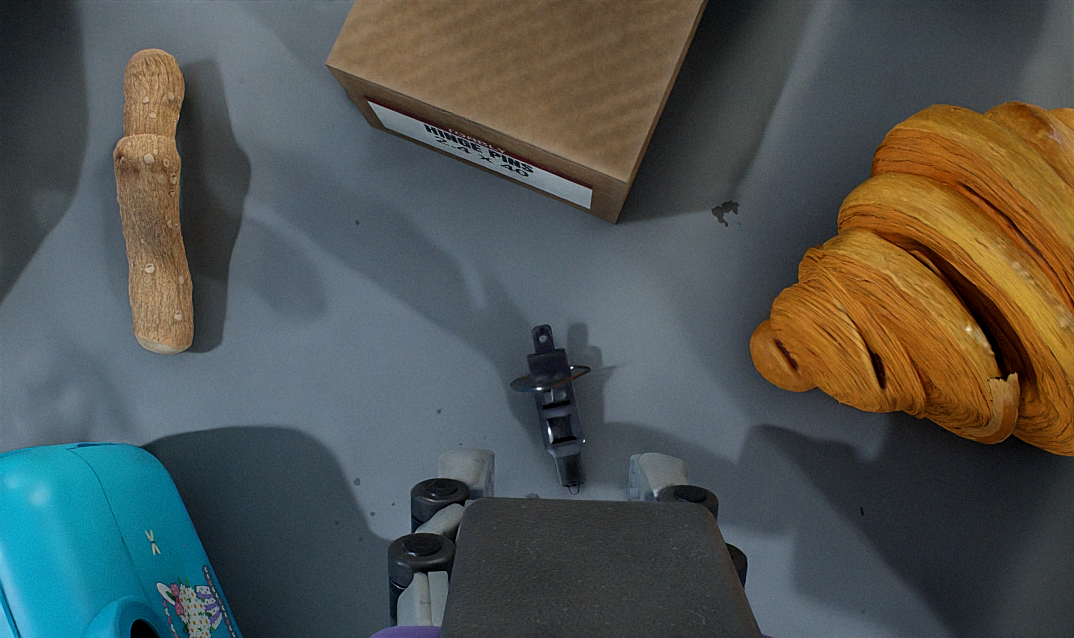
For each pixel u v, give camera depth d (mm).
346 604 268
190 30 283
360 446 272
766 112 277
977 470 267
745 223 274
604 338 273
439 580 153
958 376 229
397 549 162
